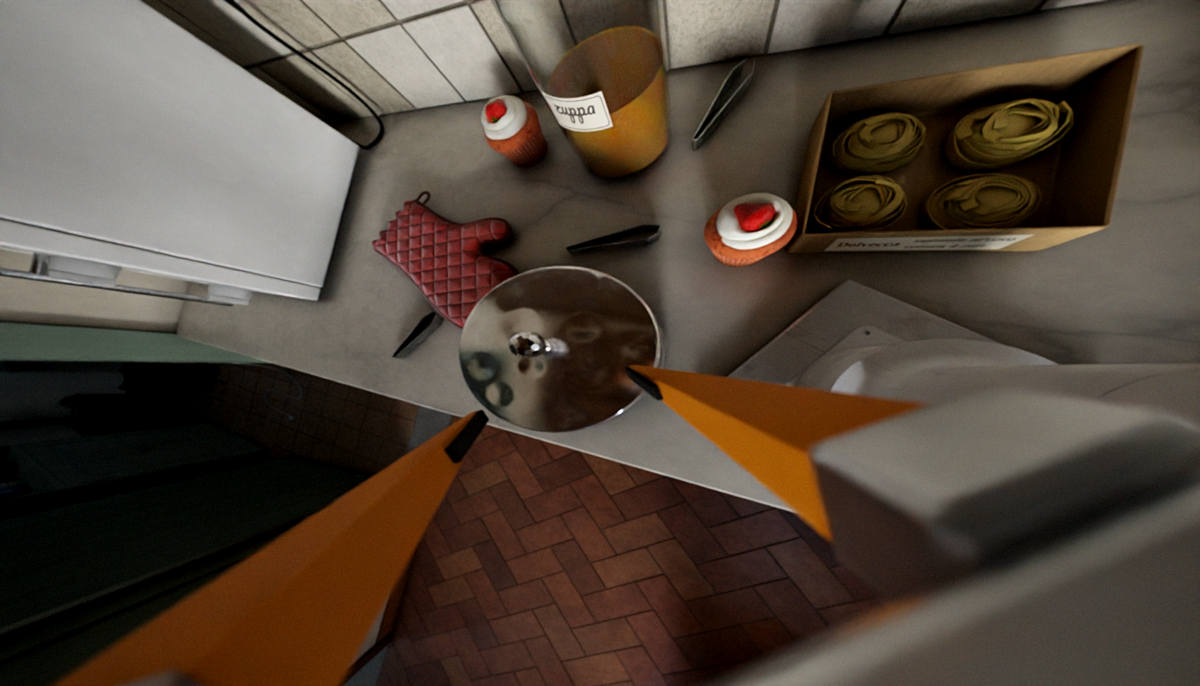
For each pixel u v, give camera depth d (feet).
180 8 1.142
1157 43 0.697
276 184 1.300
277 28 1.160
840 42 0.901
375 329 1.472
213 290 1.315
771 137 0.952
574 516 4.165
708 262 0.987
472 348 0.903
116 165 0.962
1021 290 0.742
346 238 1.591
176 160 1.059
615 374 0.751
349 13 1.056
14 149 0.824
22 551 3.108
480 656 4.489
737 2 0.845
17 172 0.835
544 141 1.182
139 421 6.527
